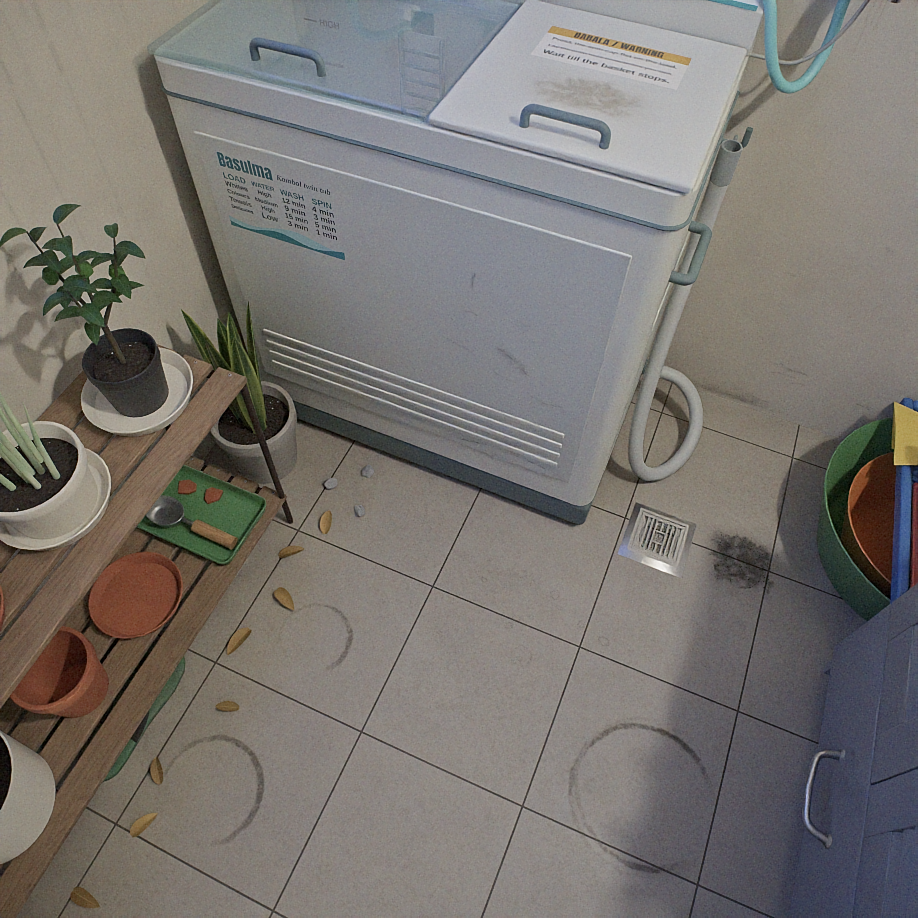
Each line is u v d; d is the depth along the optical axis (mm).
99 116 990
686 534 1474
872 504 1518
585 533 1481
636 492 1537
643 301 960
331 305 1231
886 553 1454
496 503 1516
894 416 1409
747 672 1326
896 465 1374
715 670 1327
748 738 1260
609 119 874
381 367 1312
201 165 1096
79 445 923
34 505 901
